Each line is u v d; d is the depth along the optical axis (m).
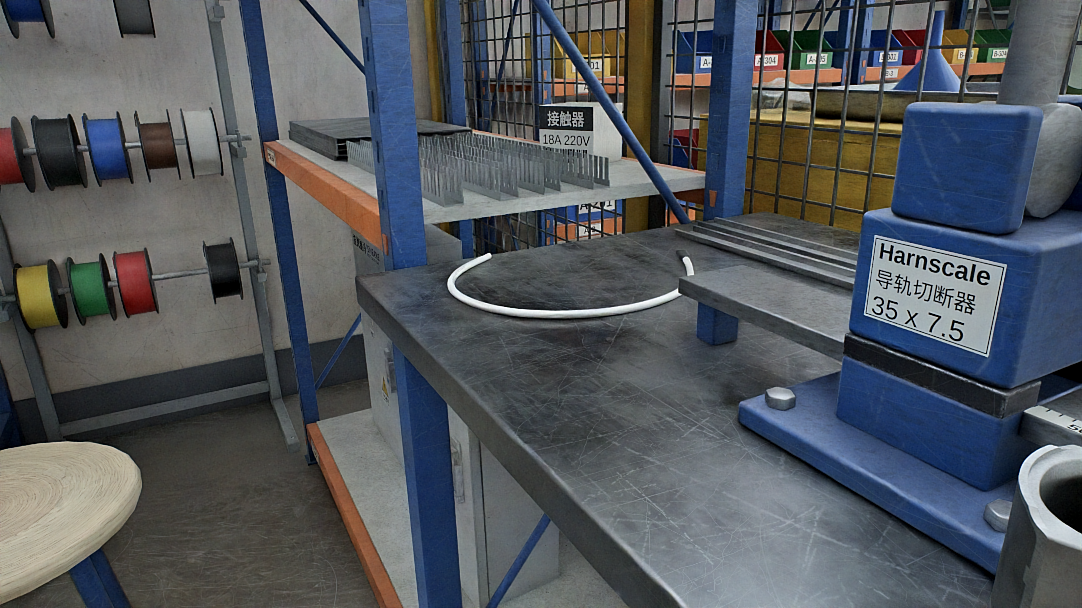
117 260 1.679
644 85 1.217
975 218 0.283
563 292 0.619
